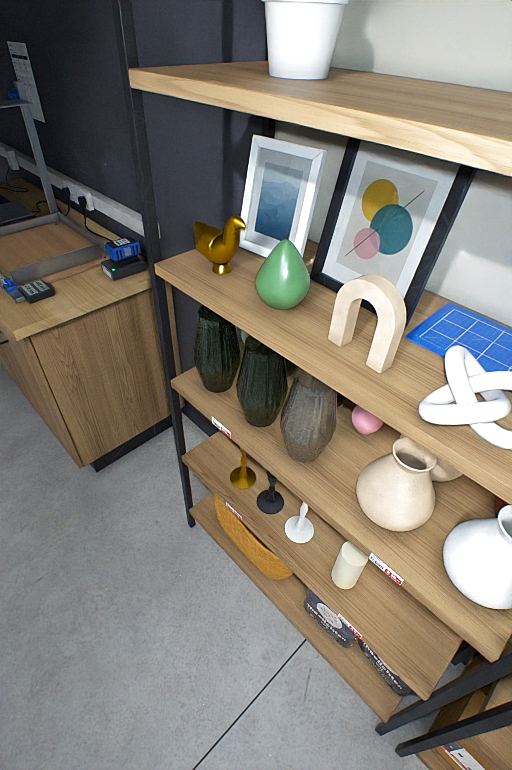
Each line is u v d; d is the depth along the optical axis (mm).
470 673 770
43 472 1948
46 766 1181
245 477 1337
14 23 1652
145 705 1303
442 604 740
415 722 1287
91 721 1266
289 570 1401
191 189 1309
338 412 1090
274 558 1297
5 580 1575
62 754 1204
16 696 1305
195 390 1136
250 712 1299
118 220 1678
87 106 1535
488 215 718
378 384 643
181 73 636
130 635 1452
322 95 501
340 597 1083
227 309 791
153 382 1897
